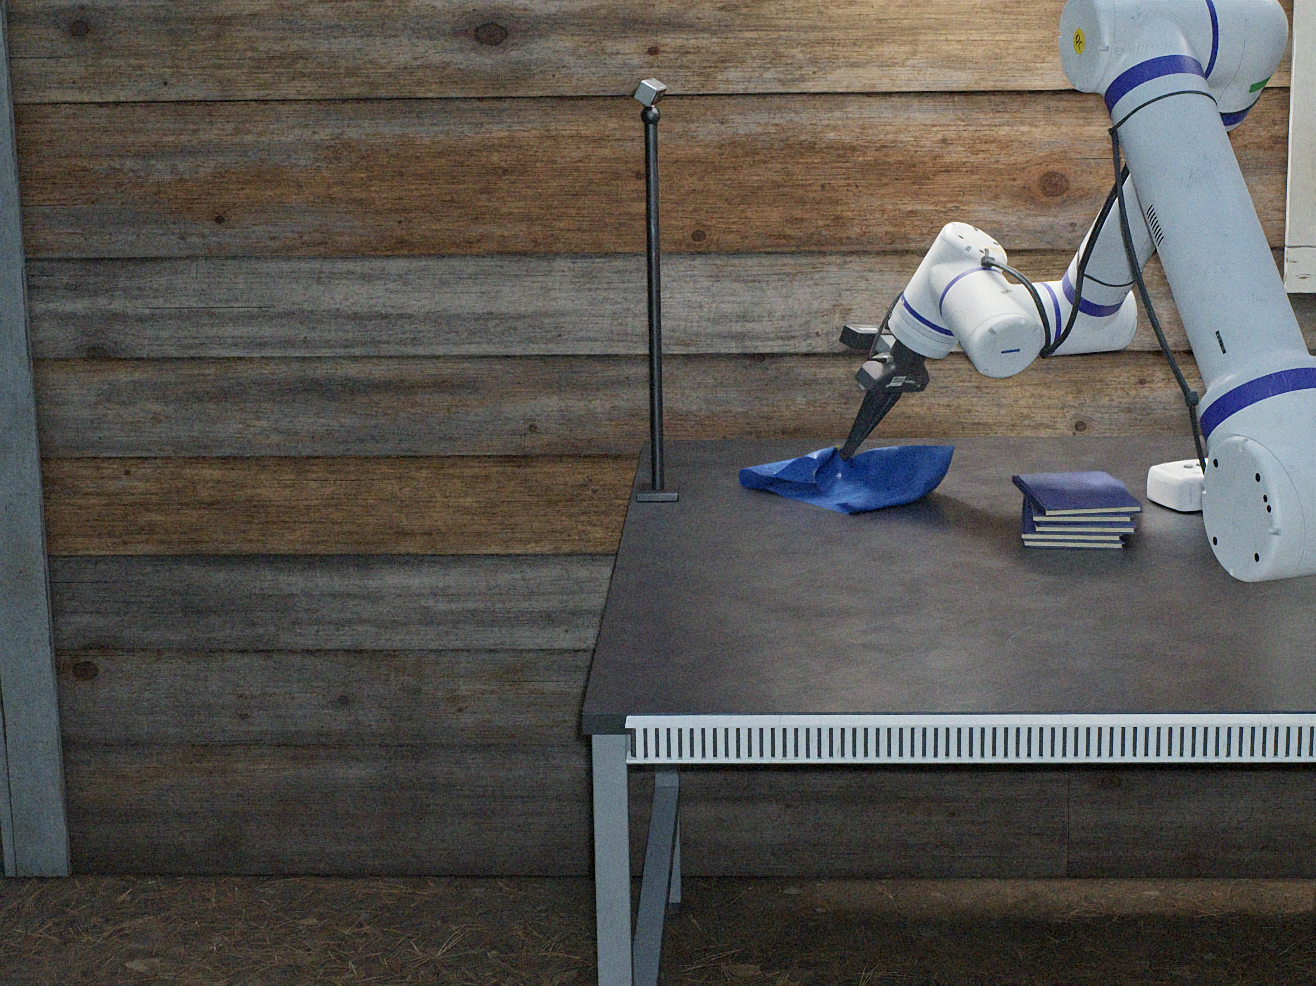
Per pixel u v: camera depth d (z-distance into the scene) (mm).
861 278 4271
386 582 4438
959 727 2930
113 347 4362
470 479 4387
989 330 3586
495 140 4250
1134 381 4286
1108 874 4485
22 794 4537
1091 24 3132
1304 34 4116
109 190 4302
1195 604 3324
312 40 4225
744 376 4320
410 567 4430
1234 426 2918
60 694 4516
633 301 4299
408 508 4402
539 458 4373
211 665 4491
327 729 4501
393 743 4500
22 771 4527
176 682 4500
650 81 3737
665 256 4282
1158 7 3135
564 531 4395
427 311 4321
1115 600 3347
